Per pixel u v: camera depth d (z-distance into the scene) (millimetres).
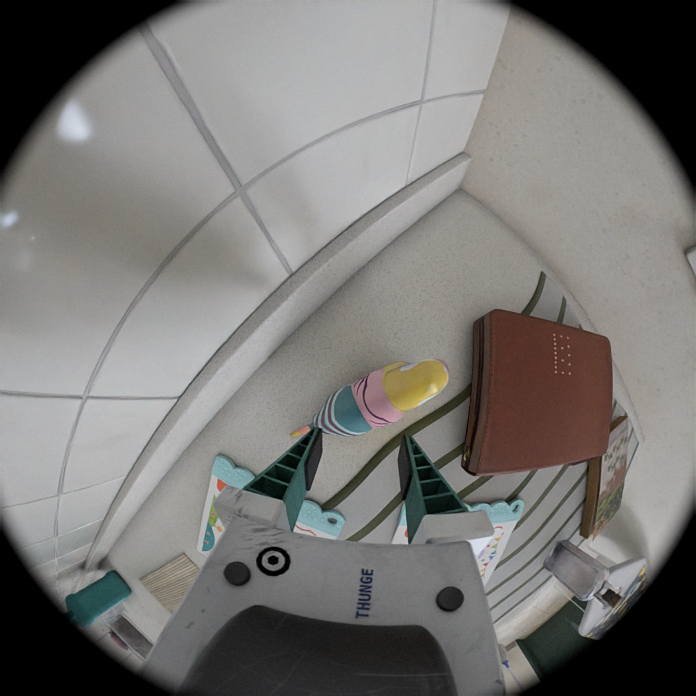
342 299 230
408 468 91
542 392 161
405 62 57
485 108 121
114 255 55
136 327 88
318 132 82
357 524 190
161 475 202
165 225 67
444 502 72
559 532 155
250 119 55
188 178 60
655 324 98
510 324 175
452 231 236
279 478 90
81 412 76
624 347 160
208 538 190
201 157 56
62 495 69
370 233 184
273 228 121
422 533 55
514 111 101
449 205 243
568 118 63
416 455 98
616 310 152
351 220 175
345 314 227
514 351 170
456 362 211
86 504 105
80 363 64
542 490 174
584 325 201
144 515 203
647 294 96
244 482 199
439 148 159
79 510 95
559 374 162
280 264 155
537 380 164
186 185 61
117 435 117
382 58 51
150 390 128
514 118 108
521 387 164
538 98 69
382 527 187
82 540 110
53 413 54
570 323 203
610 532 313
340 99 69
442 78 76
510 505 170
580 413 151
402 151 135
